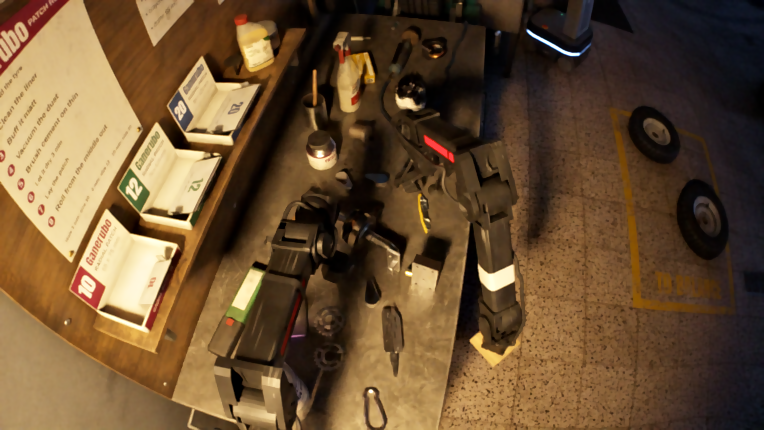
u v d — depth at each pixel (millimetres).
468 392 1710
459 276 1035
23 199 454
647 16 3262
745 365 1504
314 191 1195
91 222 617
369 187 1190
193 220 722
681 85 2680
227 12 900
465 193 704
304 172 1232
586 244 2025
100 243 631
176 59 764
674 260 1922
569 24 2457
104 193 639
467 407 1677
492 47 2623
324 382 923
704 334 1662
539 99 2576
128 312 644
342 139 1289
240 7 950
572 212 2128
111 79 599
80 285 588
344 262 851
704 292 1790
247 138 832
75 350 621
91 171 599
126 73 633
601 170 2259
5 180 409
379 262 1070
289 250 633
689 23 3332
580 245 2025
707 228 1926
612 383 1645
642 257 1955
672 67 2805
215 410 896
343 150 1266
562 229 2081
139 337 624
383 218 1135
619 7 3277
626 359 1694
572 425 1575
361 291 1032
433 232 1103
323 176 1220
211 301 1041
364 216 1036
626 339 1745
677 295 1816
